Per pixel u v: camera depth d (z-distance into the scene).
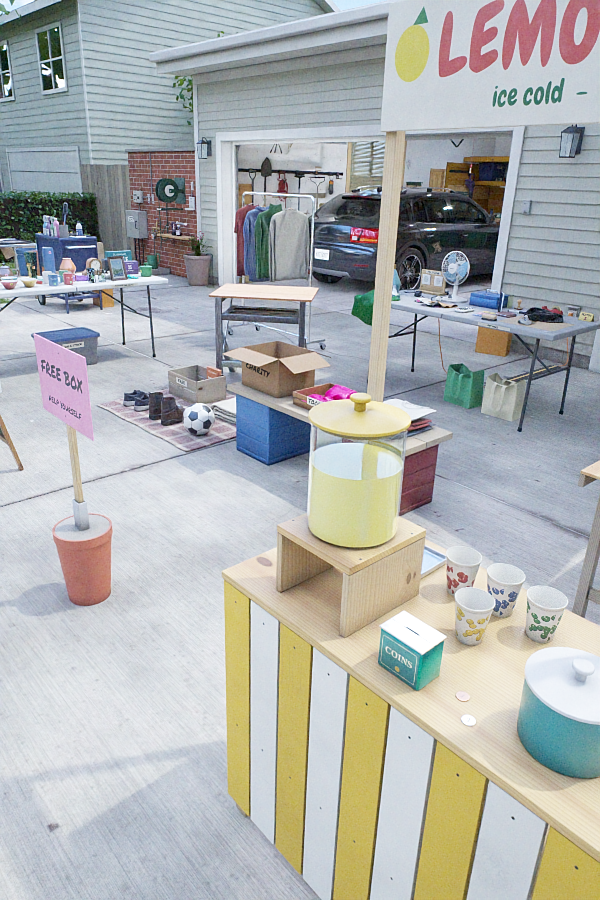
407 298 5.419
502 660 1.266
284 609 1.396
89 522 2.637
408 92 1.357
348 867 1.420
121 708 2.147
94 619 2.571
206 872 1.650
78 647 2.417
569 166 6.001
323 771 1.403
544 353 6.633
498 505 3.584
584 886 0.944
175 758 1.969
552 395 5.500
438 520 3.405
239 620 1.522
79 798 1.835
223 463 4.004
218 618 2.598
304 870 1.576
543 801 0.979
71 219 12.941
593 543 2.365
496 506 3.572
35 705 2.149
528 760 1.047
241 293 5.248
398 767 1.204
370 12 6.526
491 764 1.038
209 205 10.228
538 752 1.038
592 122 1.106
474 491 3.738
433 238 9.980
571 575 2.958
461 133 6.815
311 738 1.408
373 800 1.289
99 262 6.155
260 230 6.413
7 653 2.376
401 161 1.458
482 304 5.126
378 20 6.611
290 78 8.317
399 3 1.324
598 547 2.360
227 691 1.657
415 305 5.122
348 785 1.343
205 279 10.415
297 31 7.300
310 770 1.443
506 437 4.553
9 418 4.625
